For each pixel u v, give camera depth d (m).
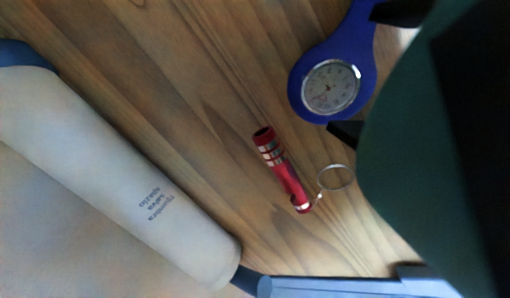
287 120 0.105
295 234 0.170
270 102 0.102
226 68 0.098
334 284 0.194
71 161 0.115
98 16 0.102
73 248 0.168
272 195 0.147
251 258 0.229
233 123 0.117
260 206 0.160
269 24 0.081
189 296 0.232
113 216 0.131
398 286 0.162
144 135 0.150
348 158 0.108
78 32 0.112
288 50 0.085
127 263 0.196
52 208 0.168
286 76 0.092
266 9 0.078
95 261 0.177
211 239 0.165
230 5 0.081
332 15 0.073
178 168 0.163
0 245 0.139
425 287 0.137
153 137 0.149
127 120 0.146
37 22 0.116
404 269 0.144
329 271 0.191
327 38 0.073
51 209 0.167
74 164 0.115
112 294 0.177
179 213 0.151
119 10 0.097
